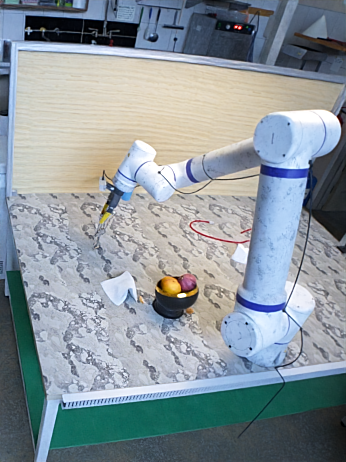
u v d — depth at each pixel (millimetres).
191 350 1471
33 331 1505
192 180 1482
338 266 1941
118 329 1527
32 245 1871
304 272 1876
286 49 3570
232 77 1862
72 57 1728
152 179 1471
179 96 1912
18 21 3885
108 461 1920
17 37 3999
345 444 2011
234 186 2344
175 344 1488
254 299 1186
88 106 1905
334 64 3411
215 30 3631
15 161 2068
